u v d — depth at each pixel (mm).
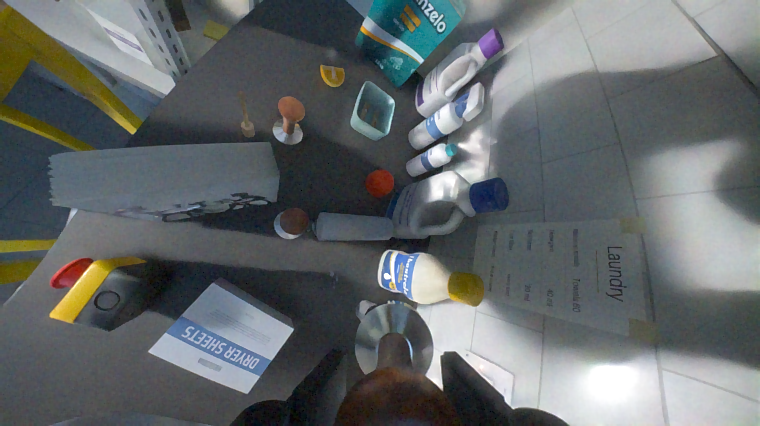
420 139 516
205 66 279
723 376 117
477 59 430
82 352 173
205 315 221
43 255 558
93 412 170
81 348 173
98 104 312
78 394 166
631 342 160
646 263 172
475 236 366
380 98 464
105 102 309
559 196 269
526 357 227
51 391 157
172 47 334
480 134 463
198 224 259
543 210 281
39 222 560
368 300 410
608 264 197
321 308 349
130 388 191
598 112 259
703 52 181
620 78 246
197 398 229
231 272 276
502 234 321
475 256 348
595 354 178
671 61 201
